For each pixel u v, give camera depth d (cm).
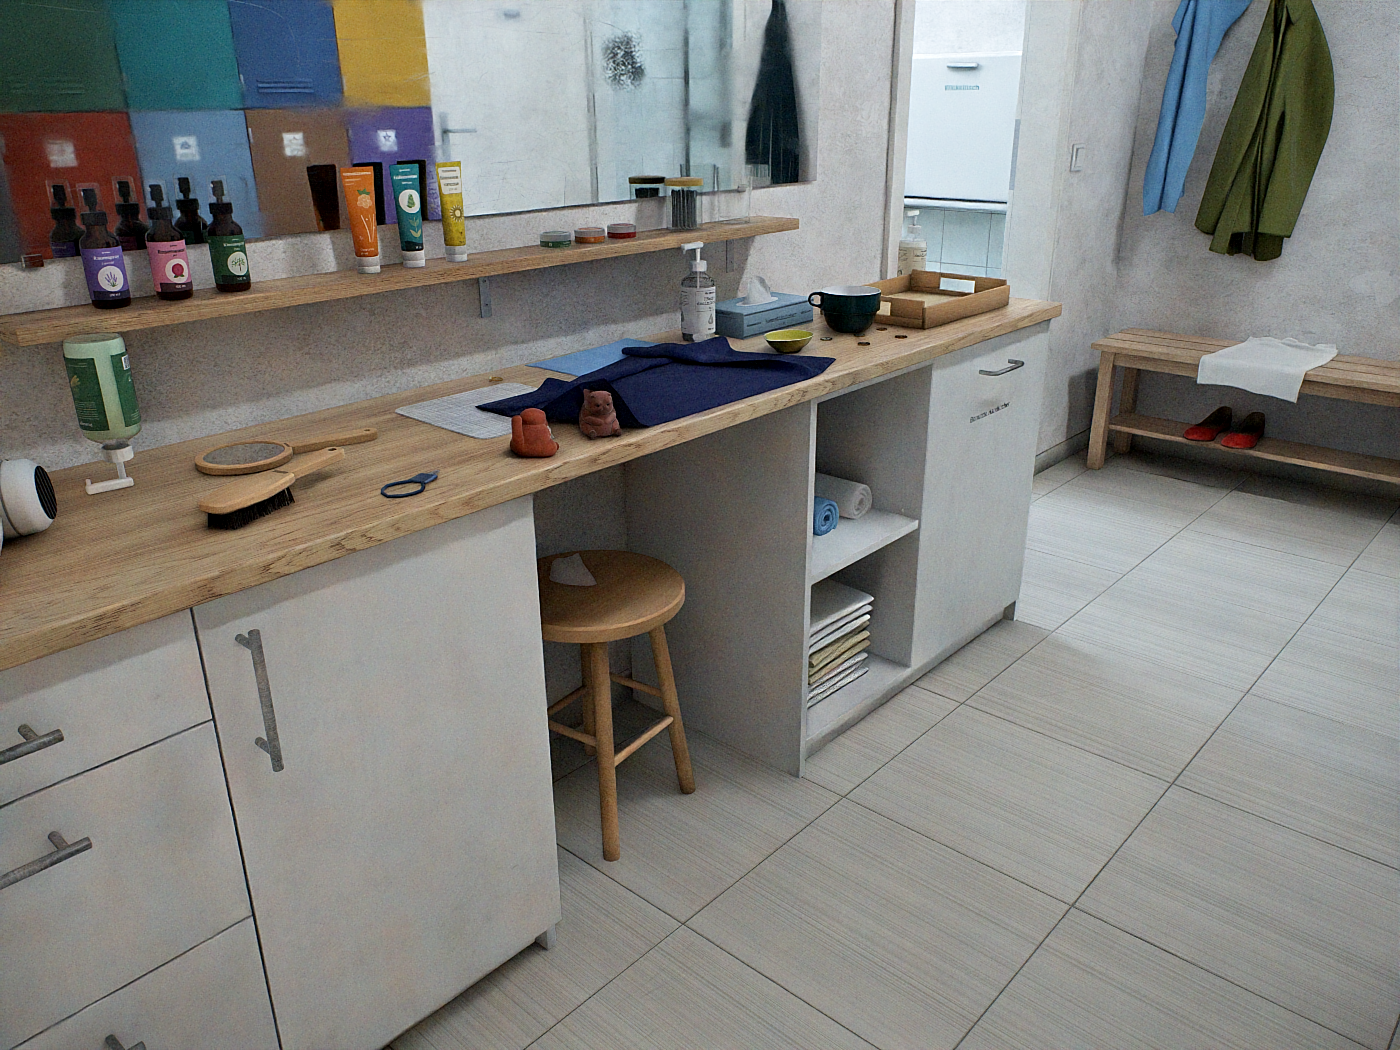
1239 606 280.8
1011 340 234.1
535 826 157.5
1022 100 331.1
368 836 134.7
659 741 224.4
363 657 127.6
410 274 161.4
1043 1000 159.6
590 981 163.7
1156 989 161.3
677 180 203.9
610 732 184.0
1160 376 390.7
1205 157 360.5
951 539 235.9
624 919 176.0
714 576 211.6
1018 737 224.6
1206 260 369.4
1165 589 290.7
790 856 190.2
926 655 240.7
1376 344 342.9
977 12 397.6
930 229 434.3
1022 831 196.1
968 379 223.7
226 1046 126.5
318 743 125.8
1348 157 333.8
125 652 106.3
